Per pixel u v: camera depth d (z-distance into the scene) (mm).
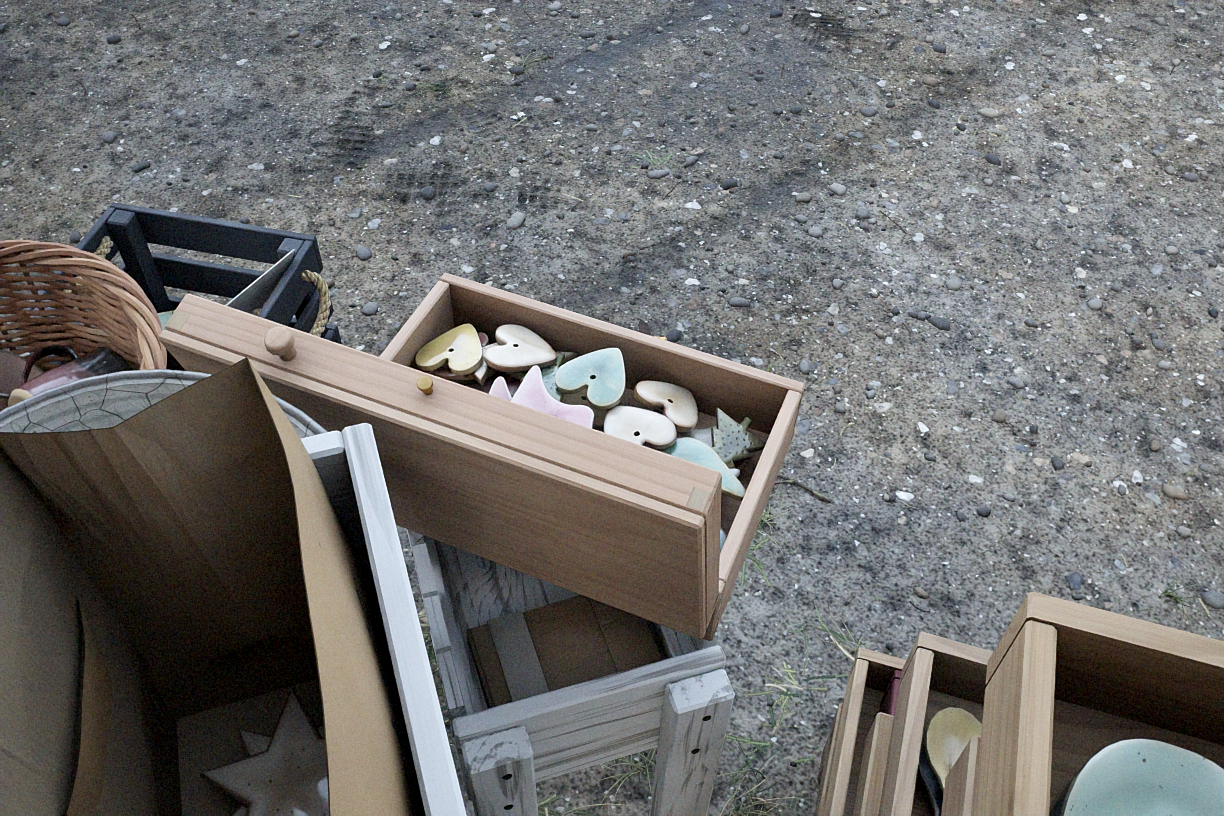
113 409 468
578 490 457
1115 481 1223
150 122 1640
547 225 1499
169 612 297
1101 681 371
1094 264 1467
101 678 270
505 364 731
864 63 1787
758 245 1479
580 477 454
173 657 314
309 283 1194
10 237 1460
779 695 1043
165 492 257
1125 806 337
